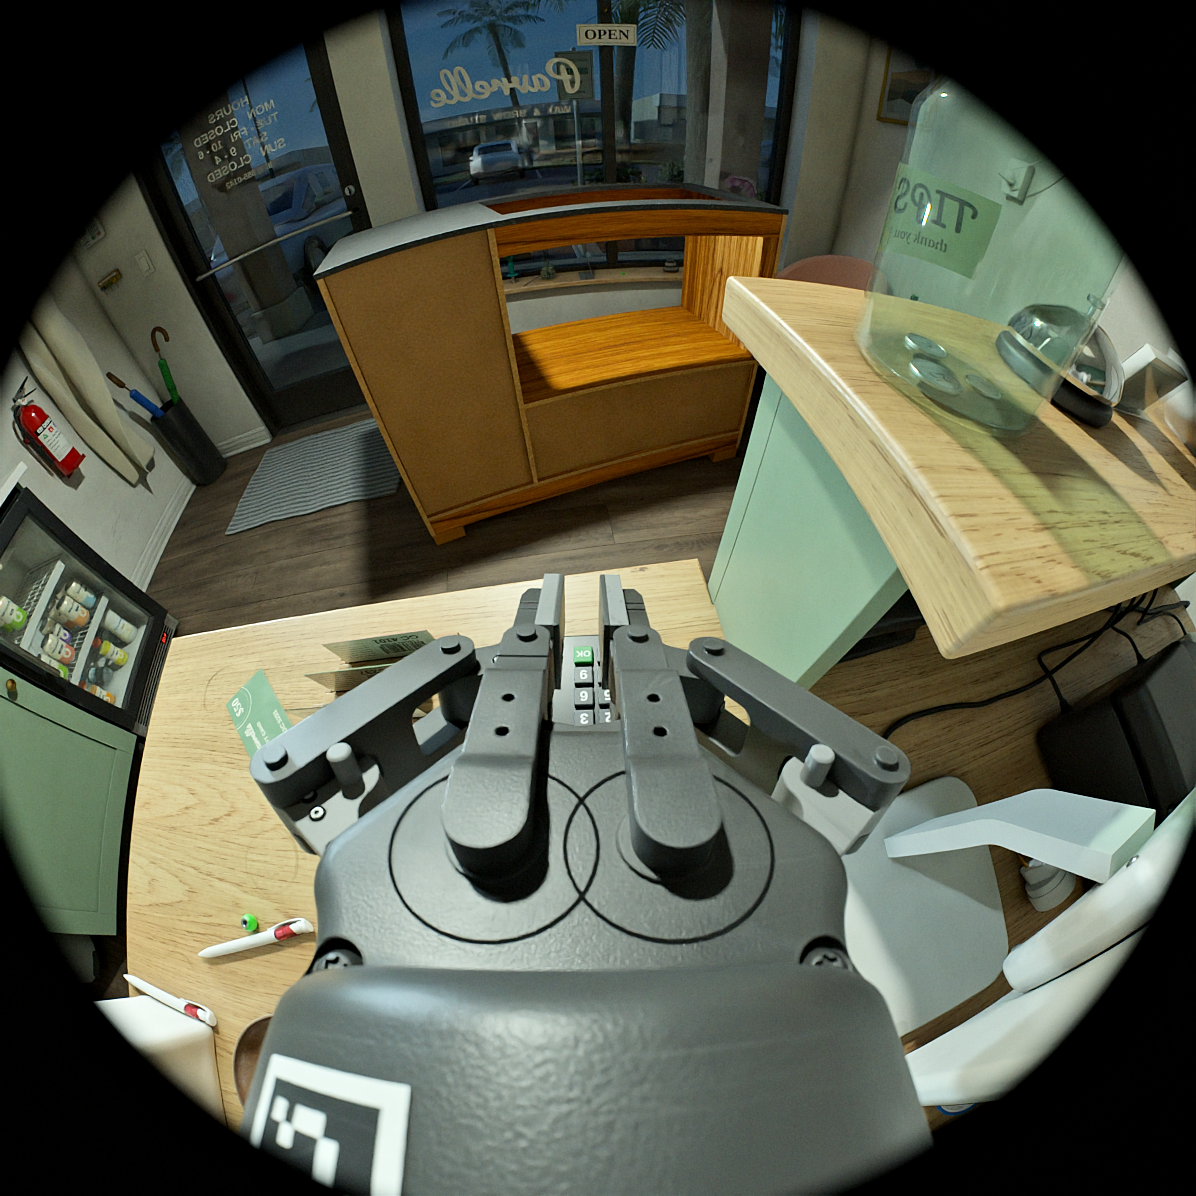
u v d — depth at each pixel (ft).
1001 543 0.295
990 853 0.725
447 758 0.238
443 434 3.561
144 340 3.839
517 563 4.410
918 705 0.991
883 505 0.401
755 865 0.177
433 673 0.302
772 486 0.725
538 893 0.166
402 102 2.786
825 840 0.188
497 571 4.369
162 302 3.533
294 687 1.093
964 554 0.299
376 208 3.680
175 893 0.745
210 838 0.847
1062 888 0.563
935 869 0.733
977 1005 0.550
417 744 0.297
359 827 0.187
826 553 0.587
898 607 0.956
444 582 4.329
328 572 4.489
